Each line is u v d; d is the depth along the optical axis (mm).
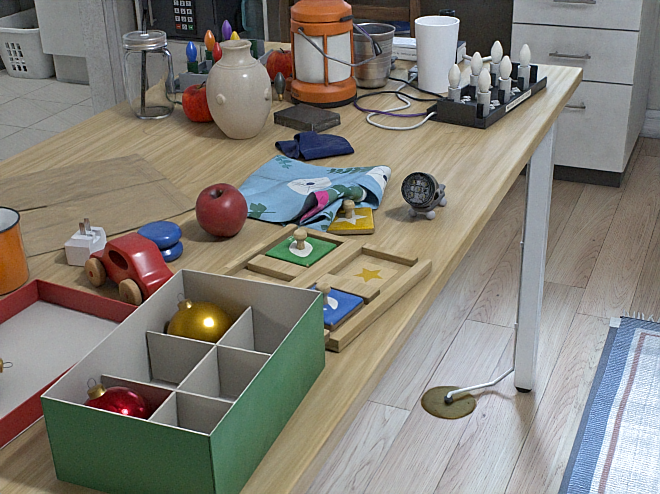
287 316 877
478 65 1581
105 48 3684
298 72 1607
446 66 1640
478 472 1841
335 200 1154
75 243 1081
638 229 2810
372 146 1428
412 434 1955
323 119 1493
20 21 4707
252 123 1449
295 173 1308
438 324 2351
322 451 787
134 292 982
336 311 948
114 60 3719
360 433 1964
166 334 844
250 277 1042
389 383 2125
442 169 1334
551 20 2897
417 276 1023
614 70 2881
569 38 2897
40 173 1361
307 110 1538
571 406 2025
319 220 1156
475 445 1917
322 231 1131
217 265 1085
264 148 1435
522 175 3223
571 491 1777
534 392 2077
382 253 1069
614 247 2707
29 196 1284
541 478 1819
